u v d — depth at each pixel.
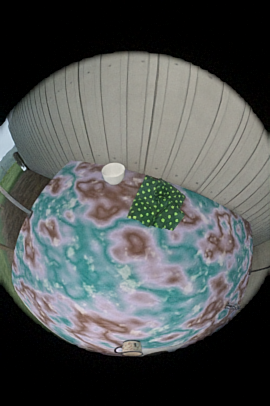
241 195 0.329
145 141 0.411
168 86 0.126
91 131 0.442
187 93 0.120
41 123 0.351
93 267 0.275
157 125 0.318
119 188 0.469
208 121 0.185
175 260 0.296
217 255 0.283
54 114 0.298
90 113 0.325
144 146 0.440
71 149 0.632
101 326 0.115
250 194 0.263
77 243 0.318
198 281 0.233
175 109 0.217
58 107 0.248
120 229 0.361
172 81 0.094
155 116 0.282
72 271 0.253
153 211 0.401
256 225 0.329
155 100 0.213
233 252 0.268
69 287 0.210
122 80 0.133
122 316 0.165
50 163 0.985
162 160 0.479
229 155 0.234
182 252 0.311
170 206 0.334
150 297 0.219
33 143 0.639
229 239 0.316
